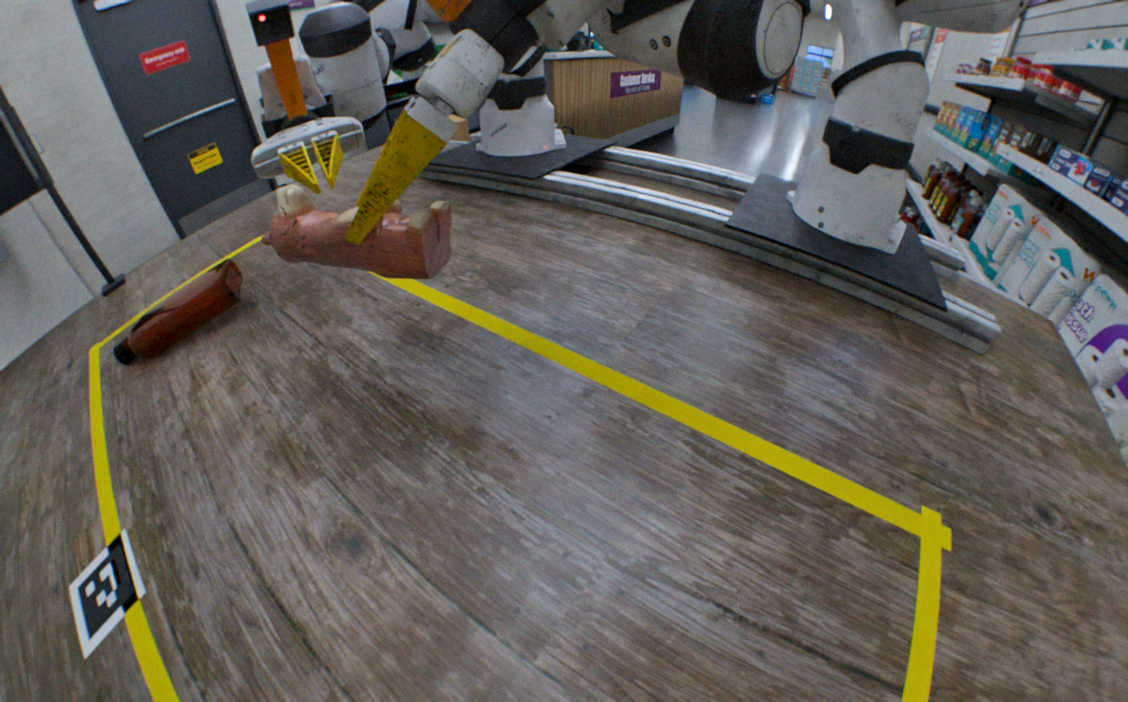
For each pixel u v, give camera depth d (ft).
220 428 0.937
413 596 0.650
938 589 0.550
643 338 1.158
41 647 0.392
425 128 0.603
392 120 10.069
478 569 0.693
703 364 1.071
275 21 0.810
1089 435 0.717
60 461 0.797
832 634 0.543
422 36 2.099
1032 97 2.294
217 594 0.604
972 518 0.642
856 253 1.272
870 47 0.901
